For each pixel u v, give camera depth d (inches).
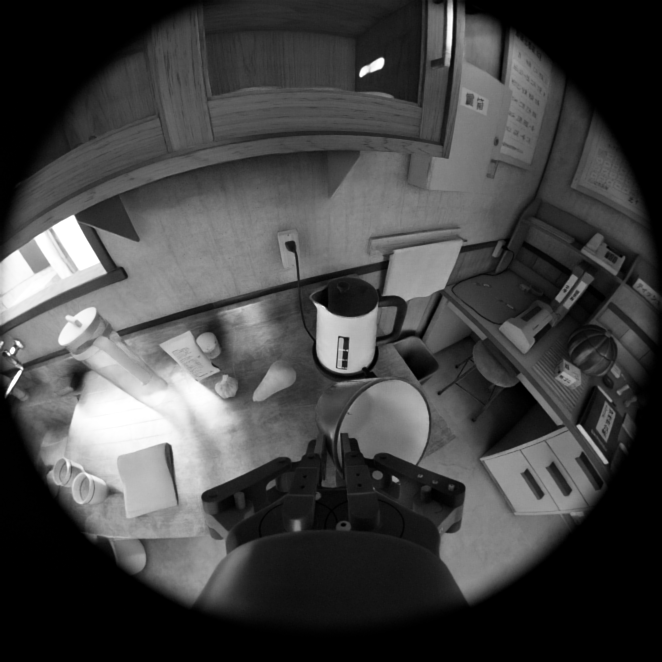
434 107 6.90
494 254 36.88
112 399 16.02
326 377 19.36
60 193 4.06
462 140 14.96
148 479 10.90
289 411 16.98
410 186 21.24
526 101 15.00
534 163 22.94
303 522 2.09
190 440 14.38
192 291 20.14
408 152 8.00
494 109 13.05
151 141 4.97
